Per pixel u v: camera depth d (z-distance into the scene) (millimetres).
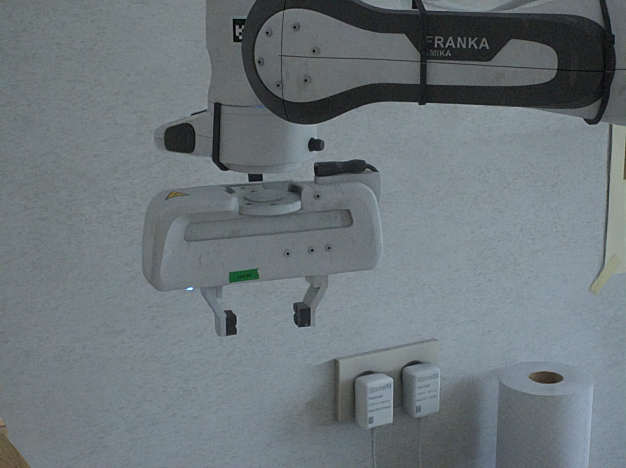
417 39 857
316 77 877
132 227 1449
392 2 941
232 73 1002
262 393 1582
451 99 864
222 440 1569
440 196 1648
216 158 1022
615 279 1832
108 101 1402
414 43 858
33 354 1424
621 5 847
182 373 1521
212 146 1021
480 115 1651
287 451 1620
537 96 847
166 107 1437
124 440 1503
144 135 1431
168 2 1410
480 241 1696
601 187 1780
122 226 1443
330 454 1653
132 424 1504
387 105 1578
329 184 1071
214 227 1038
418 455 1725
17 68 1344
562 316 1797
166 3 1409
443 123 1625
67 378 1450
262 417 1590
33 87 1357
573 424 1647
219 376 1547
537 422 1642
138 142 1430
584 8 845
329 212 1068
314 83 880
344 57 870
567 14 840
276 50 880
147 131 1432
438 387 1658
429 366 1658
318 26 870
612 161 1775
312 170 1547
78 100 1385
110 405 1484
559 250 1767
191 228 1032
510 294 1741
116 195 1431
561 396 1631
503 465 1693
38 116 1367
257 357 1567
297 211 1056
